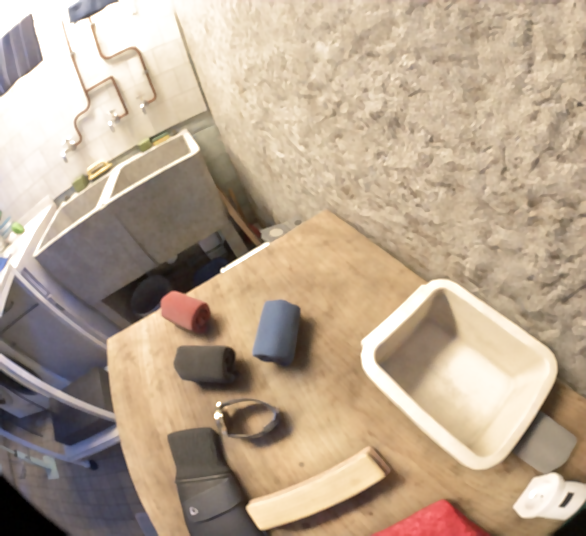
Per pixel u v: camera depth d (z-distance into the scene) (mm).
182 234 939
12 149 631
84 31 682
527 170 156
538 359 147
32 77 589
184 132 1164
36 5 405
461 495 94
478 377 210
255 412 242
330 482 136
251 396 261
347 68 285
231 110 883
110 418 447
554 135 121
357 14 221
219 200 993
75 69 739
